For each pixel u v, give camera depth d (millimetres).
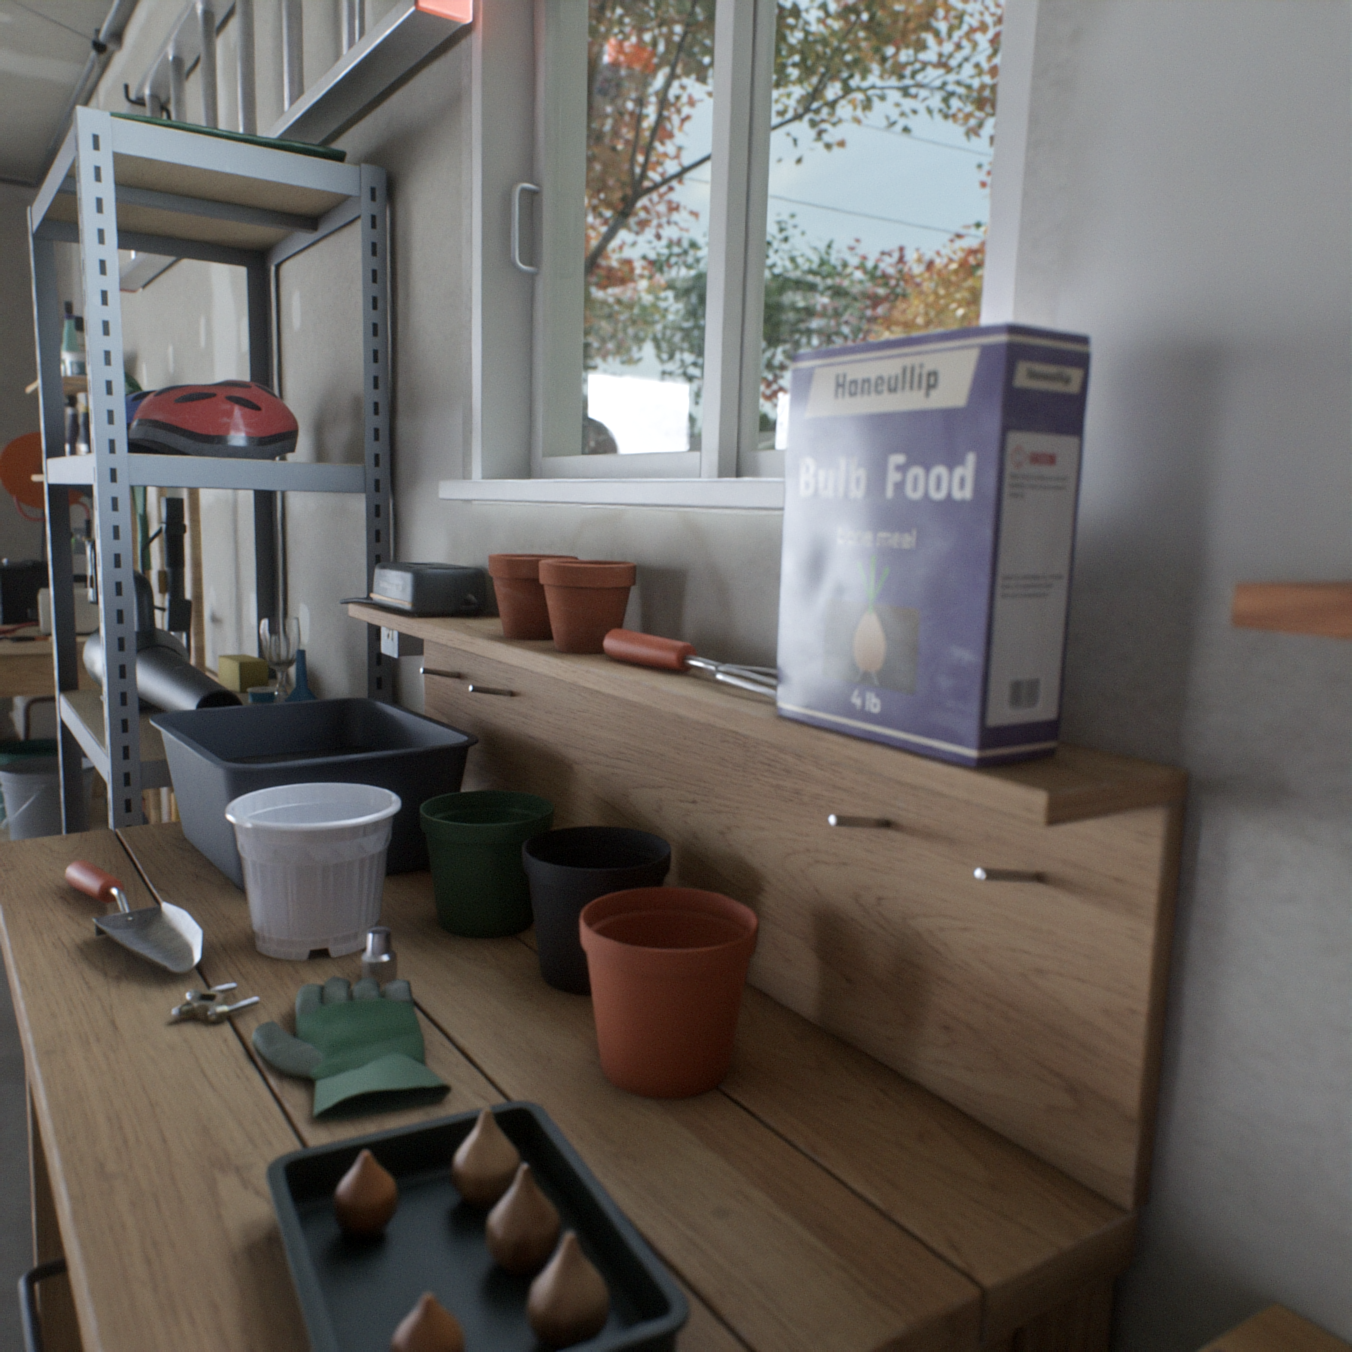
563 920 986
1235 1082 673
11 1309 1890
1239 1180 675
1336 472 605
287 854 1031
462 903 1115
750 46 1132
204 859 1343
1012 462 641
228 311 2571
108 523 1550
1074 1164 745
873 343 710
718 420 1176
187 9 2350
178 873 1292
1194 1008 692
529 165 1480
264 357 2269
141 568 2374
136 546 3421
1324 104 601
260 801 1131
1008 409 633
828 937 936
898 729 712
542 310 1482
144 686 1782
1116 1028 712
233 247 2209
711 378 1182
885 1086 860
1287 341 623
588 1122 798
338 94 1675
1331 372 605
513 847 1107
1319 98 603
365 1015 909
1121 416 708
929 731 690
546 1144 723
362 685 1956
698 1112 815
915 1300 630
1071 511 674
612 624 1116
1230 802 665
